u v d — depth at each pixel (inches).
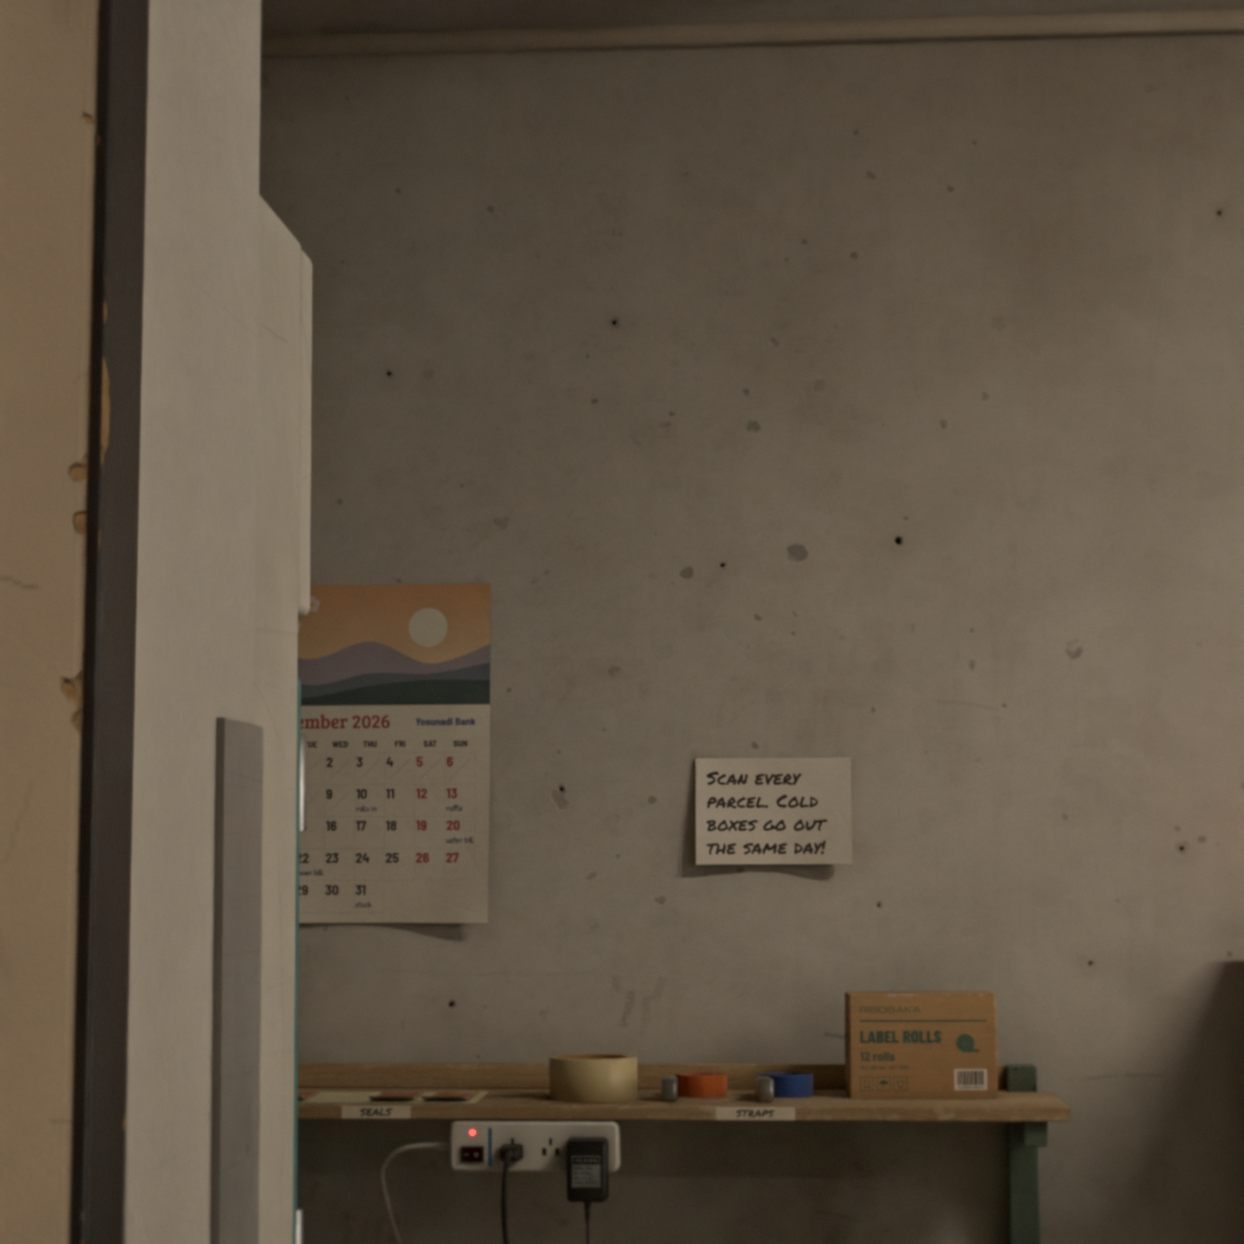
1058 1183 120.62
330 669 125.47
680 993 122.77
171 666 16.16
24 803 11.92
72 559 12.04
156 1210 15.64
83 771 11.92
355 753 124.94
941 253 125.19
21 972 11.82
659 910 123.21
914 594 123.73
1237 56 125.02
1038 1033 121.34
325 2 128.72
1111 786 122.17
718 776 123.47
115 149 12.39
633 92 127.10
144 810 15.46
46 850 11.88
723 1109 112.88
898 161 125.78
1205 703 122.20
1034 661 123.00
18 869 11.88
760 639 124.08
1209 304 123.98
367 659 125.37
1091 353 124.18
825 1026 122.11
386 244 127.31
